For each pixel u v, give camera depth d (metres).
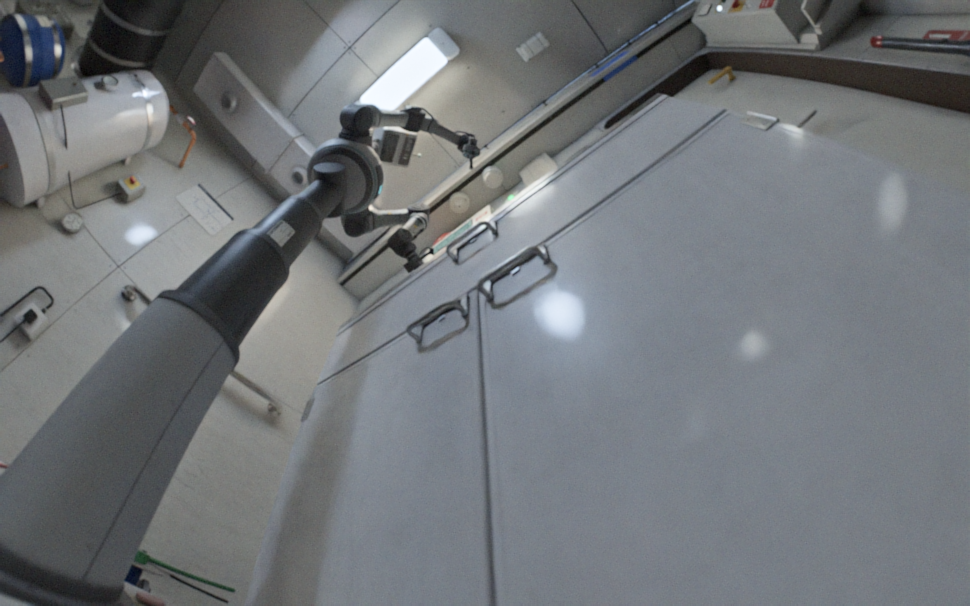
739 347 0.166
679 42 1.279
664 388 0.188
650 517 0.128
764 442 0.113
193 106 1.573
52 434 0.101
